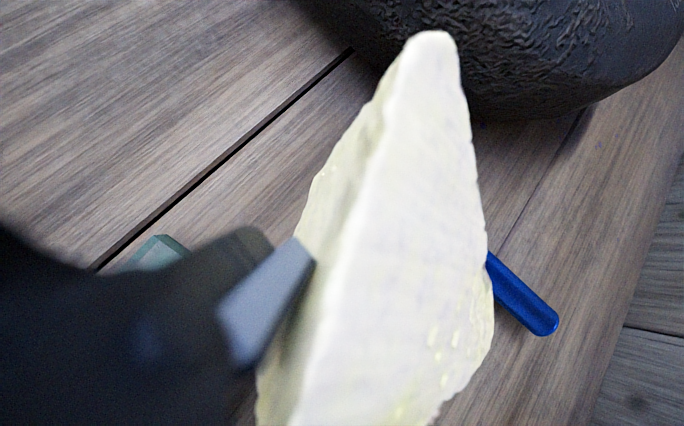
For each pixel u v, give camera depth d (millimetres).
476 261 93
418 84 58
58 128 121
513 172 238
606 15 136
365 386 53
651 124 350
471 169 83
